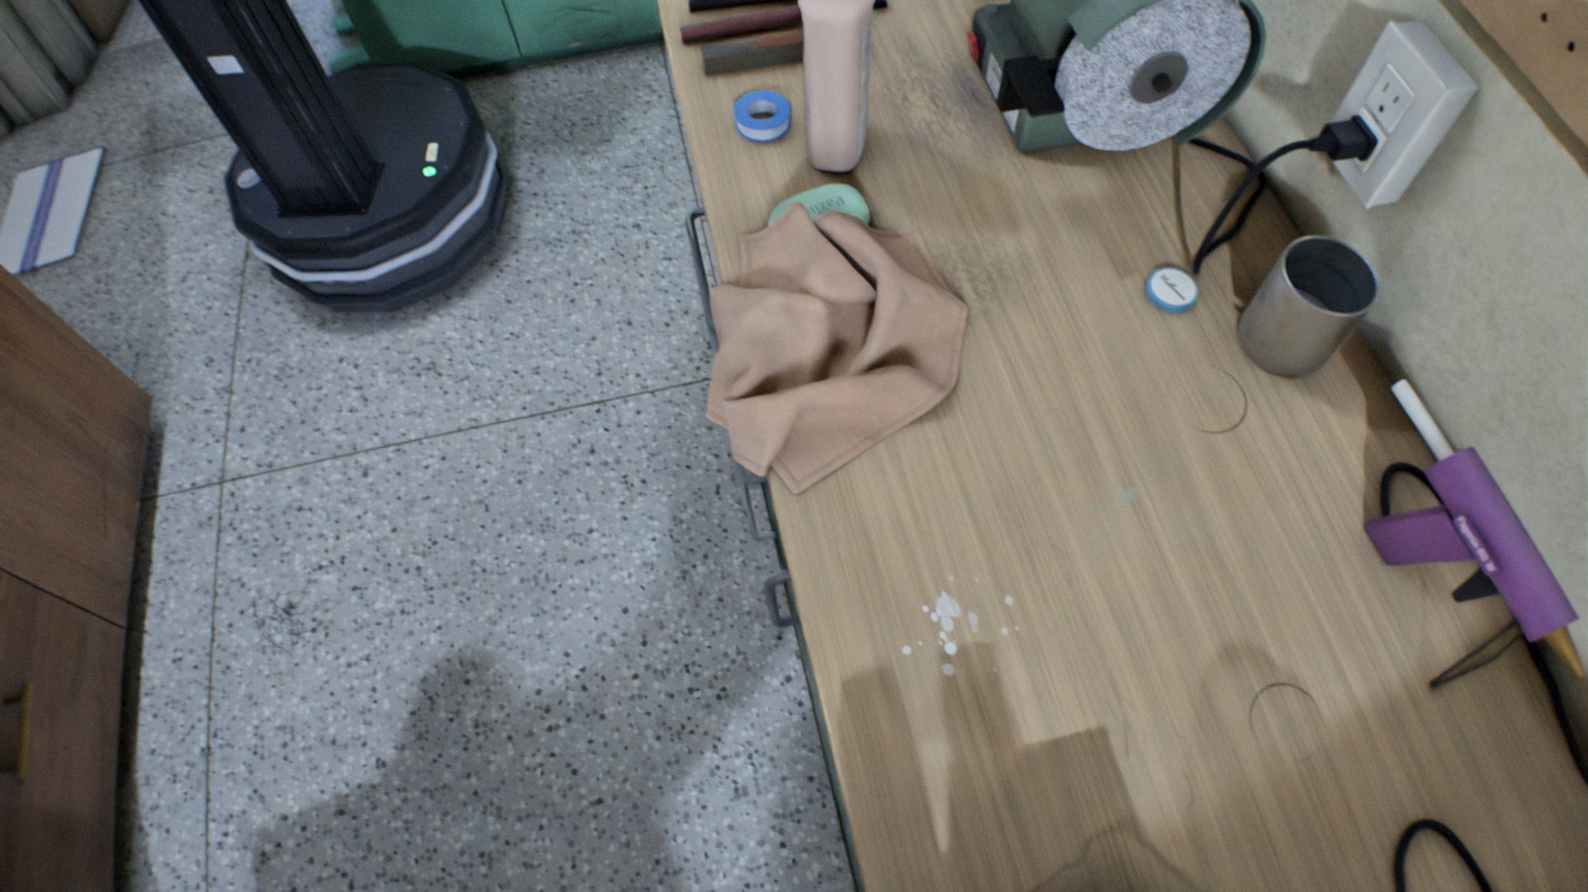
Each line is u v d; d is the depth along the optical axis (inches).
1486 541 20.13
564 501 62.88
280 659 57.33
